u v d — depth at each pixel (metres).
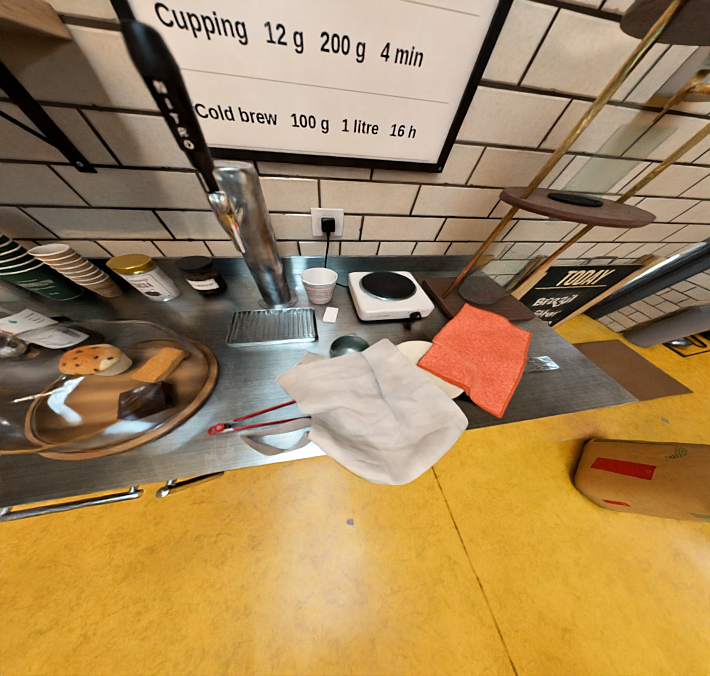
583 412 1.301
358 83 0.332
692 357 1.728
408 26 0.291
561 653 0.683
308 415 0.365
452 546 0.839
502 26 0.298
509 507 0.941
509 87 0.366
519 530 0.889
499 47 0.324
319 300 0.559
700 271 1.421
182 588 0.718
